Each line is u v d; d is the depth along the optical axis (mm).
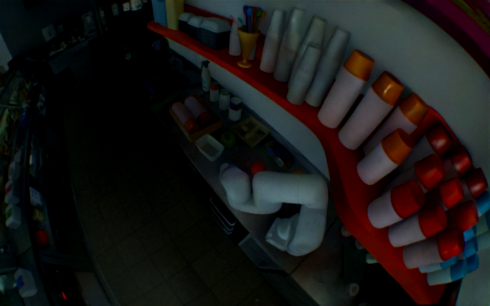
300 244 429
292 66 743
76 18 2063
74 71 2530
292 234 604
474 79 168
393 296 542
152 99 1278
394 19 314
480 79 146
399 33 331
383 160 418
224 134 1047
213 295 1384
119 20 1280
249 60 849
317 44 618
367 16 385
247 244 1554
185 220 1757
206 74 1264
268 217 899
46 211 1030
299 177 429
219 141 1132
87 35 2337
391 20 325
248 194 528
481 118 188
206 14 943
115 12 1114
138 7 1200
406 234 341
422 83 354
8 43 1103
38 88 1468
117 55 1434
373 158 456
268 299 1388
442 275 249
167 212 1780
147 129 2346
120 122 2388
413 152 409
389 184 465
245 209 515
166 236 1646
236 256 1608
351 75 441
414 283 316
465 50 154
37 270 531
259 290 1436
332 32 533
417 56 323
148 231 1648
